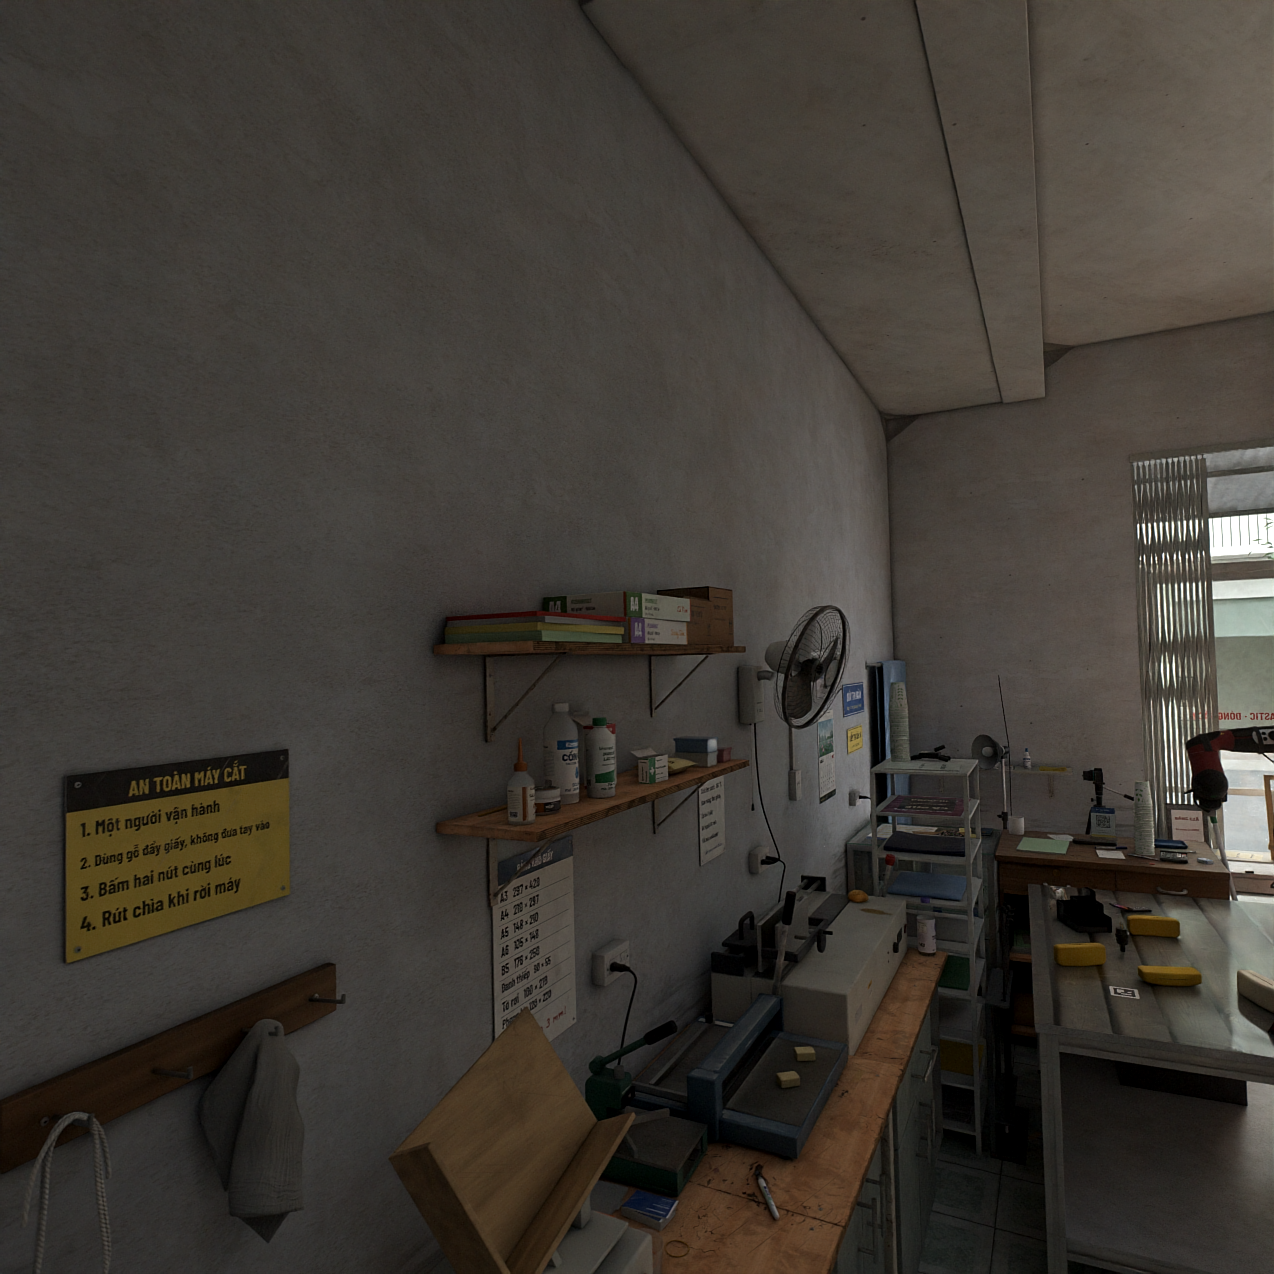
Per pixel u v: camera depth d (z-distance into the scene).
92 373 0.962
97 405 0.965
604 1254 1.259
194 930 1.048
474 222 1.625
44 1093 0.870
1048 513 5.198
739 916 2.790
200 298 1.089
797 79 2.328
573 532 1.917
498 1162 1.228
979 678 5.365
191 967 1.043
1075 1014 2.302
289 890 1.173
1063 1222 2.226
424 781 1.438
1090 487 5.093
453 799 1.504
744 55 2.231
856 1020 2.276
